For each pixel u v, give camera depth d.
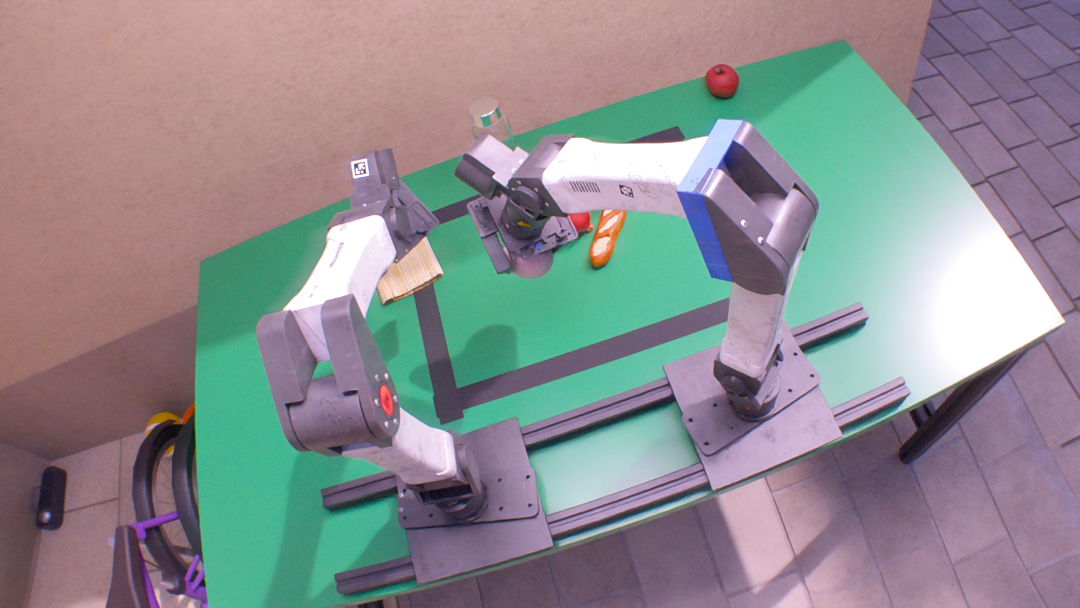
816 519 1.490
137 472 1.342
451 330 1.042
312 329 0.525
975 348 0.841
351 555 0.872
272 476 0.962
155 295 1.491
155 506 1.353
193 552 1.455
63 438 1.929
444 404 0.974
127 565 1.077
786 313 0.942
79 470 1.988
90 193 1.160
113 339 1.577
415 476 0.686
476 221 0.836
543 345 0.996
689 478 0.821
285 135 1.231
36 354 1.517
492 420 0.946
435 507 0.844
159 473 1.918
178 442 1.377
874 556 1.403
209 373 1.095
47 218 1.164
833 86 1.169
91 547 1.806
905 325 0.889
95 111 1.011
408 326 1.062
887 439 1.550
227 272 1.219
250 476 0.969
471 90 1.275
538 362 0.982
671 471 0.856
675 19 1.241
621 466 0.873
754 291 0.543
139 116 1.062
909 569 1.356
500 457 0.876
